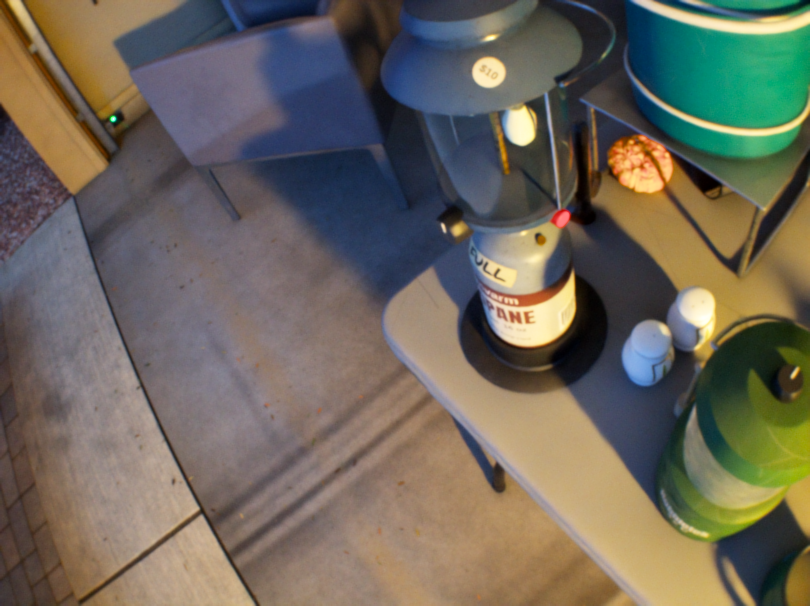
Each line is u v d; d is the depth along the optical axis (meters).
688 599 0.445
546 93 0.340
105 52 2.477
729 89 0.455
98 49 2.440
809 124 0.526
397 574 1.233
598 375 0.608
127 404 1.730
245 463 1.501
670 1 0.423
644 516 0.510
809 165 0.667
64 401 1.822
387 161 1.680
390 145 2.049
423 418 1.439
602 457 0.557
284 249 1.904
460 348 0.676
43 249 2.411
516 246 0.500
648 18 0.469
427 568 1.224
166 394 1.707
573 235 0.719
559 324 0.583
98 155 2.545
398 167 1.971
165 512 1.475
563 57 0.330
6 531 1.569
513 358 0.624
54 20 2.165
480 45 0.326
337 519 1.348
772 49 0.397
